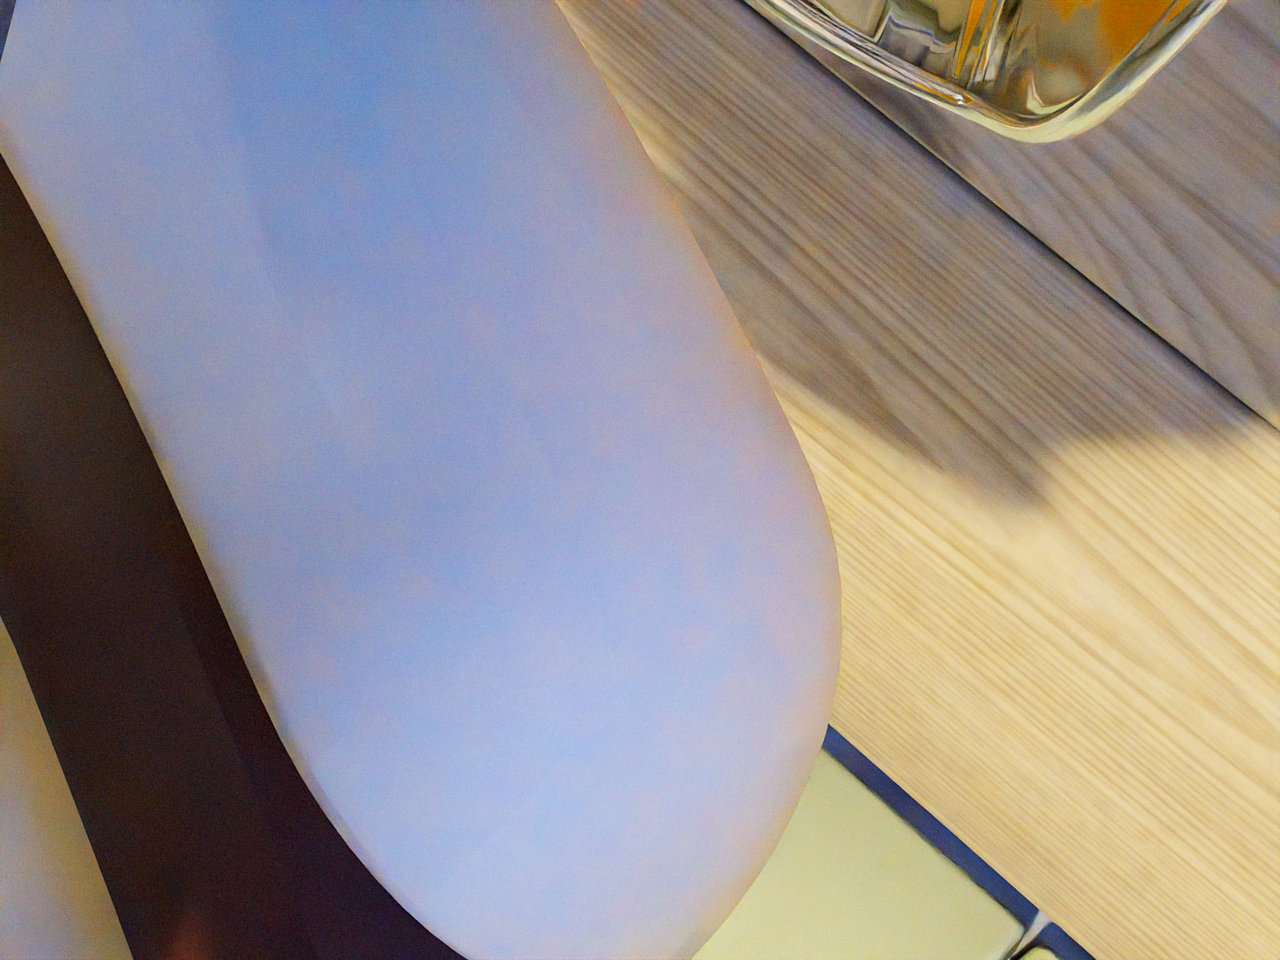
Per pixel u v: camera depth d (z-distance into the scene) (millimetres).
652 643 112
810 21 216
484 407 114
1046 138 201
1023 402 382
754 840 123
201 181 118
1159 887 431
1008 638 419
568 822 111
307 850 121
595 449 114
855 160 376
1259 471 357
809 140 381
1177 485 370
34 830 142
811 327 407
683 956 124
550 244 121
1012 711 431
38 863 141
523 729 109
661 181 137
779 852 459
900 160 370
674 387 120
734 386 125
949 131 359
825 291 399
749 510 120
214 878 122
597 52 403
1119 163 341
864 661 452
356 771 109
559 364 116
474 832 110
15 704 145
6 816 142
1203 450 362
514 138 124
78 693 129
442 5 127
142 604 127
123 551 128
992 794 449
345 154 119
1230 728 394
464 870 110
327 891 120
